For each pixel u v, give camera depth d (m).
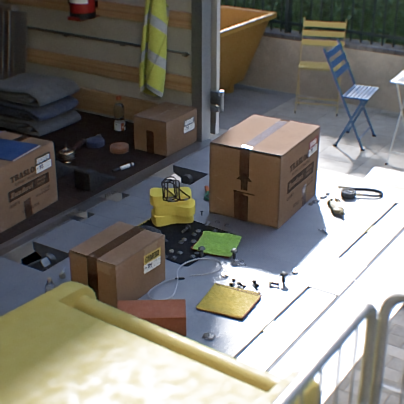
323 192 3.992
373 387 1.534
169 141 4.397
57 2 4.897
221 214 3.739
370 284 3.181
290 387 1.182
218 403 1.821
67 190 3.995
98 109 5.023
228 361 2.023
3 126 4.813
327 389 2.580
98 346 2.020
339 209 3.744
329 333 2.868
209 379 1.903
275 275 3.241
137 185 4.057
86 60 4.935
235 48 7.920
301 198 3.804
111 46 4.815
